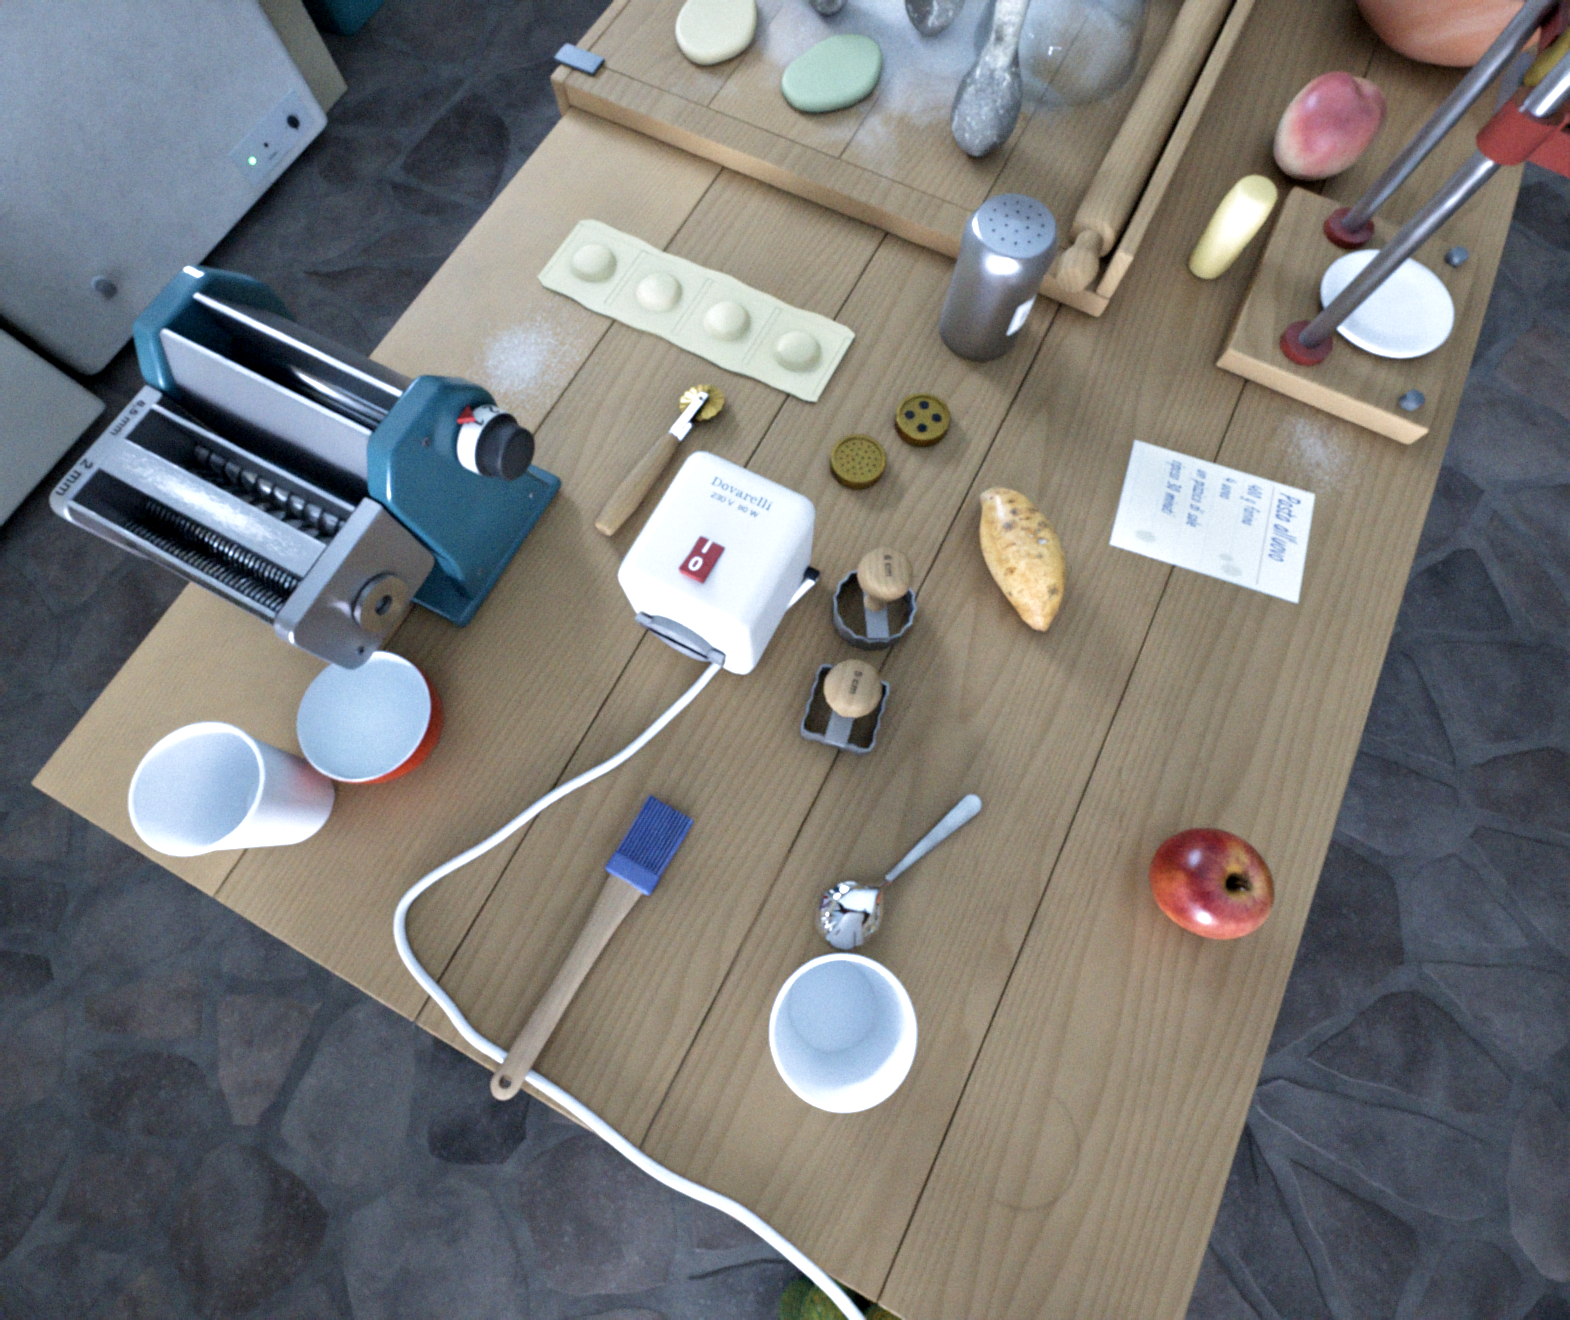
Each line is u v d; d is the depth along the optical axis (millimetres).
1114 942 493
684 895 501
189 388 440
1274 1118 1168
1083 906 500
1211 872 443
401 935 487
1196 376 620
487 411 442
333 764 490
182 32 1373
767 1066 472
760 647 517
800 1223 447
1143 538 576
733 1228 1125
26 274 1327
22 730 1341
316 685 488
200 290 432
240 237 1662
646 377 618
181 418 433
